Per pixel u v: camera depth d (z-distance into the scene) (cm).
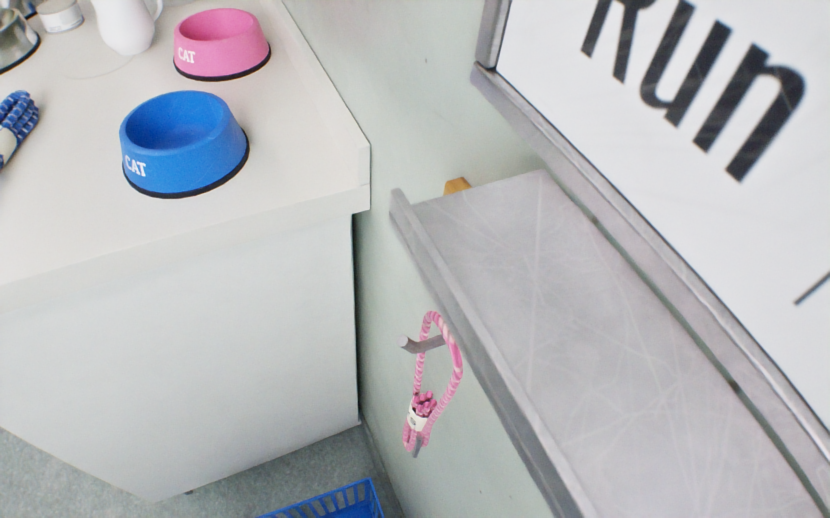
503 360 10.8
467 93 24.1
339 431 105.9
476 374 12.0
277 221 44.2
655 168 13.1
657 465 10.4
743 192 10.7
